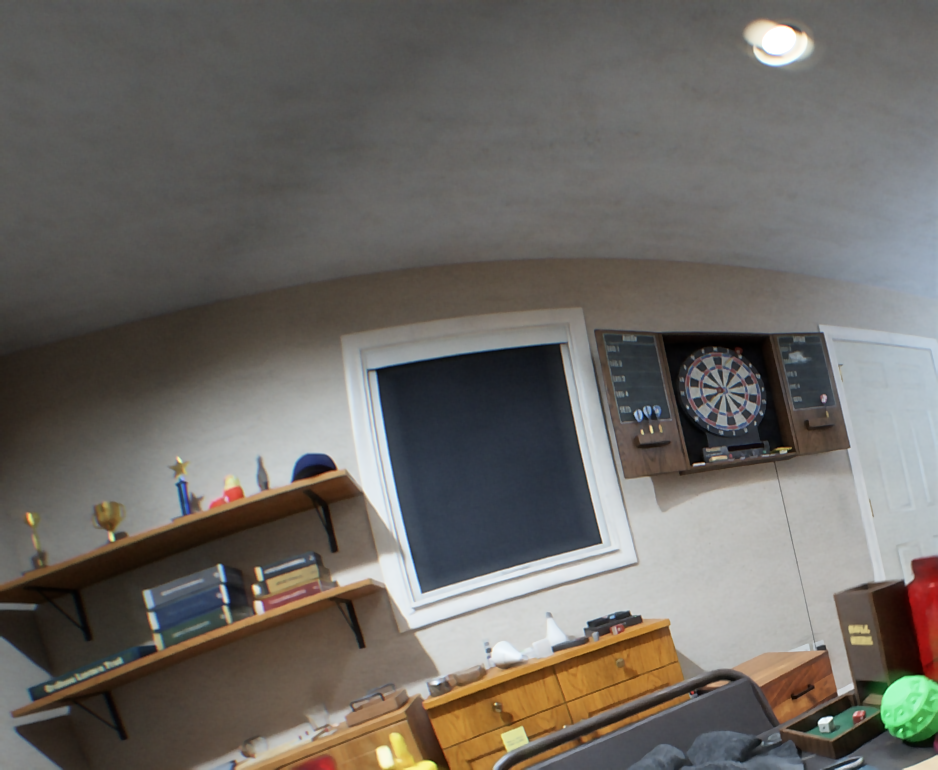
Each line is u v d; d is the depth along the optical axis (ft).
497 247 4.757
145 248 1.810
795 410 7.770
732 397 7.299
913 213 6.515
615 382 5.867
